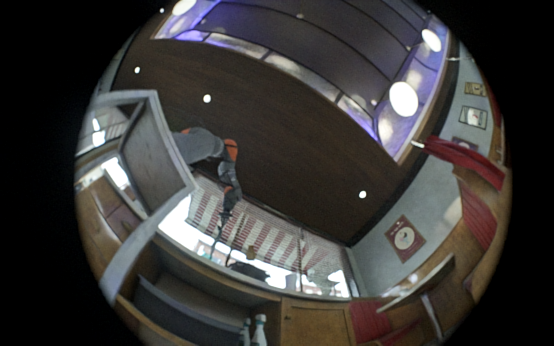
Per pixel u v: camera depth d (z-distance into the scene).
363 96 2.100
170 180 0.347
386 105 2.130
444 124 1.422
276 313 0.506
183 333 0.196
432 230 1.215
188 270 0.527
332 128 1.667
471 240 0.564
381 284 1.475
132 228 0.325
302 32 1.559
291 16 1.355
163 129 0.273
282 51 1.708
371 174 1.934
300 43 1.678
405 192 1.960
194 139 0.526
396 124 2.144
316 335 0.430
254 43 1.631
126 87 0.918
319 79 1.986
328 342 0.400
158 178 0.342
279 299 0.555
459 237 0.761
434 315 0.278
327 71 1.880
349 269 1.880
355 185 2.003
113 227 0.230
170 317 0.217
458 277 0.504
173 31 0.917
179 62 1.094
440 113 1.423
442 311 0.405
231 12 1.147
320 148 1.773
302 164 1.858
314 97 1.505
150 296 0.220
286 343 0.343
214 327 0.305
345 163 1.861
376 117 2.202
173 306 0.269
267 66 1.318
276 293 0.578
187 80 1.267
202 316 0.318
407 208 1.791
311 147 1.767
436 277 0.514
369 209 2.199
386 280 1.449
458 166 0.510
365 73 1.895
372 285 1.593
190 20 0.952
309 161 1.843
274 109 1.560
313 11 1.273
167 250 0.413
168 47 0.873
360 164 1.868
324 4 1.137
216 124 1.593
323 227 2.317
